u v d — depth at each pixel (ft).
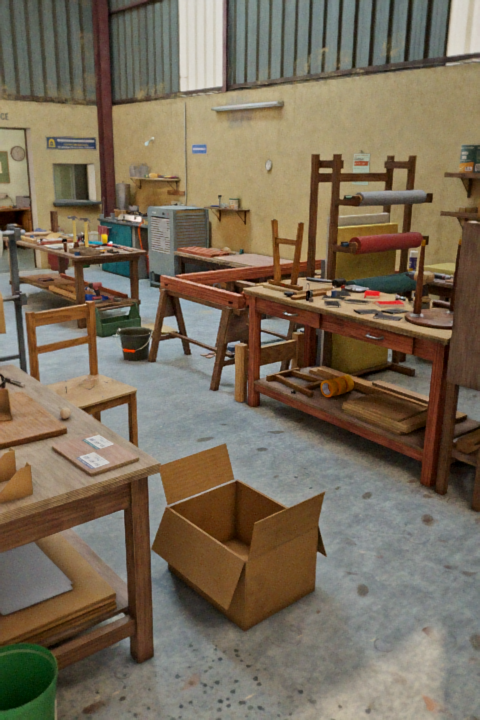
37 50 31.118
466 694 6.965
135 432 12.113
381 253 16.546
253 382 14.837
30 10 30.504
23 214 40.916
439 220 19.273
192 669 7.266
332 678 7.161
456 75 18.055
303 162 23.215
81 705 6.771
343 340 16.419
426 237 16.365
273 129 24.125
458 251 11.568
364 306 12.714
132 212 32.767
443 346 10.650
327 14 21.750
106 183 33.844
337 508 10.677
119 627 7.063
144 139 31.183
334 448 12.912
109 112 33.021
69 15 31.678
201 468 9.195
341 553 9.450
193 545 8.205
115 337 20.797
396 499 10.983
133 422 12.025
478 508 10.591
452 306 11.831
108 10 32.338
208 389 16.164
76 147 33.079
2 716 5.249
